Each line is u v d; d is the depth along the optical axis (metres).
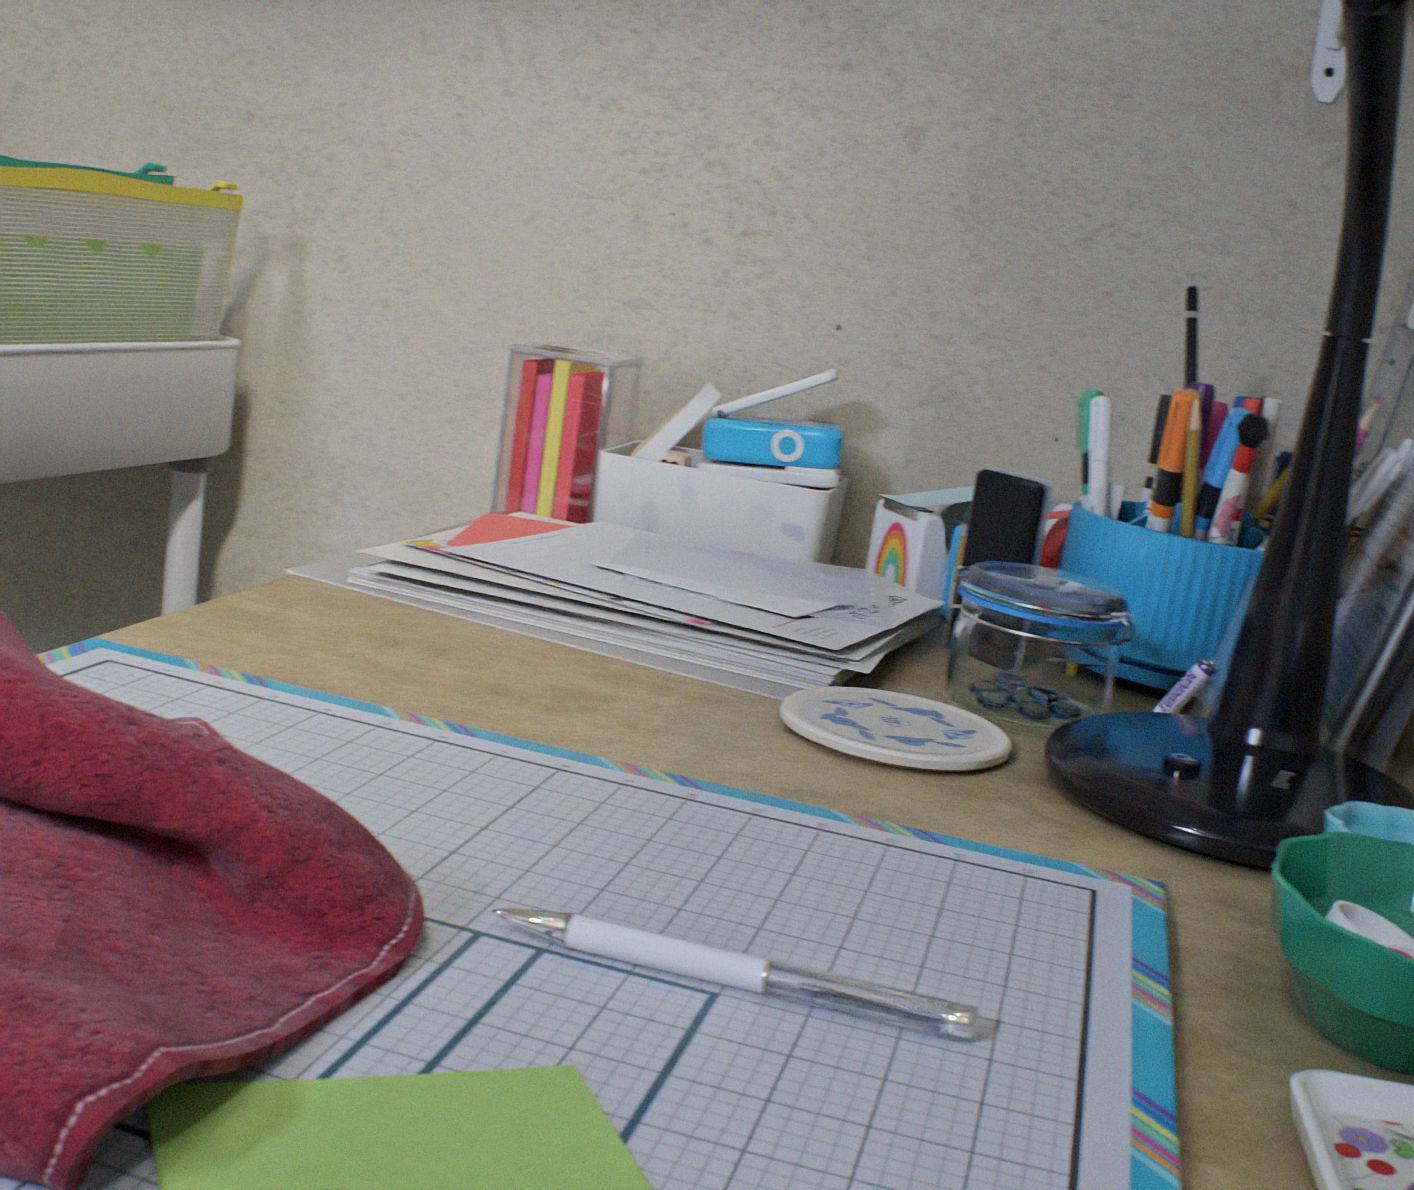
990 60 1.074
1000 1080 0.407
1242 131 1.040
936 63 1.083
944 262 1.105
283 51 1.200
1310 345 1.052
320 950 0.412
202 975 0.375
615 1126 0.359
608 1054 0.392
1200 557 0.843
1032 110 1.073
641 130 1.142
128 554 1.305
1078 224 1.078
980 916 0.519
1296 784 0.674
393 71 1.181
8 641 0.405
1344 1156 0.390
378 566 0.866
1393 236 1.027
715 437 1.061
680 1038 0.406
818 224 1.122
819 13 1.097
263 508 1.266
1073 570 0.905
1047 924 0.520
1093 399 0.942
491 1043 0.388
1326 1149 0.377
